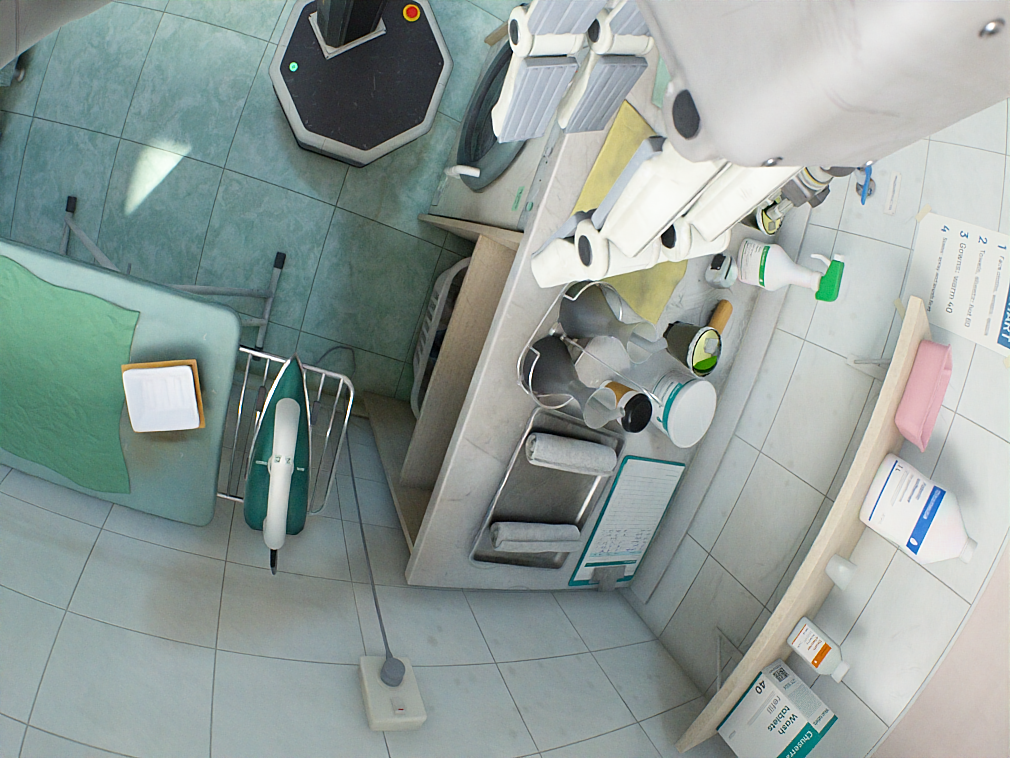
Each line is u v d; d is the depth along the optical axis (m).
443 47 1.066
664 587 1.003
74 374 0.491
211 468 0.628
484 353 0.721
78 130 0.905
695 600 0.912
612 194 0.099
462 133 1.158
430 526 0.773
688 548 0.973
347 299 1.462
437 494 0.765
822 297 0.675
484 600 0.906
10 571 0.378
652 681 0.817
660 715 0.723
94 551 0.523
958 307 0.489
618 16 0.111
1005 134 0.363
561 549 0.846
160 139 1.046
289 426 0.571
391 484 1.090
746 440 0.901
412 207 1.441
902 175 0.602
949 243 0.507
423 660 0.690
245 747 0.410
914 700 0.405
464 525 0.800
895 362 0.451
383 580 0.839
